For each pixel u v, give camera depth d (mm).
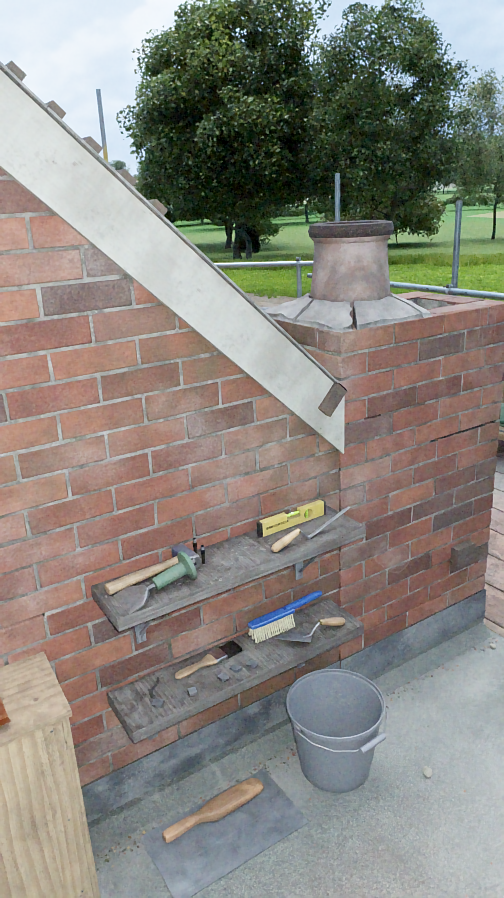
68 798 1694
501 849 1929
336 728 2333
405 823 2023
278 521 1997
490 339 2386
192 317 1702
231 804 2065
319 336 2097
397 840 1971
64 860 1742
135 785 2046
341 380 2062
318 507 2075
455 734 2344
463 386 2381
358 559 2322
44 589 1713
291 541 1946
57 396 1590
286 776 2208
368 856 1928
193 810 2094
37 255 1477
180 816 2076
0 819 1601
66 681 1824
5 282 1456
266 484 2014
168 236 1608
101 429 1674
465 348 2334
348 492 2208
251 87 48400
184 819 2007
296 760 2269
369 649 2488
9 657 1707
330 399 2007
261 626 2068
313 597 2170
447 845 1948
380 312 2111
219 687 1889
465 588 2730
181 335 1723
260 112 49636
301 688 2257
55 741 1626
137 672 1942
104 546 1768
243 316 1783
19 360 1518
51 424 1601
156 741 2052
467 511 2593
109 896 1852
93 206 1493
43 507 1650
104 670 1877
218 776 2198
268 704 2275
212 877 1884
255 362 1844
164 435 1777
